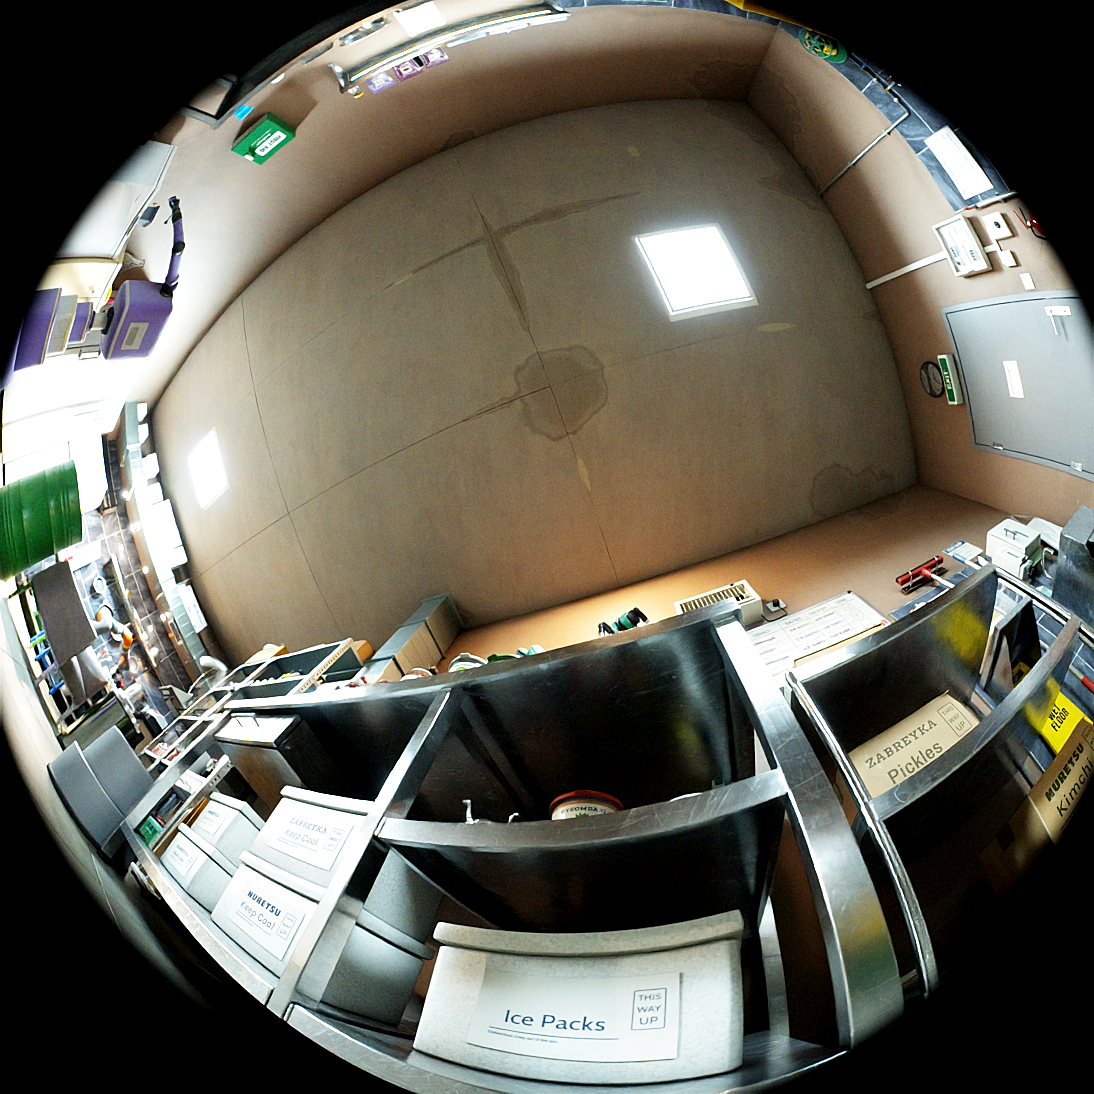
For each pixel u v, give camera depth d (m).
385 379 2.453
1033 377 0.548
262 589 3.154
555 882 0.374
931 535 1.494
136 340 0.864
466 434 2.521
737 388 2.230
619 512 2.567
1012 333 0.578
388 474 2.659
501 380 2.392
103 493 2.010
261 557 3.041
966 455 1.453
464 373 2.398
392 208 1.999
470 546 2.749
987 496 1.314
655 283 2.080
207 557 3.181
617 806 0.503
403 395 2.478
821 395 2.142
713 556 2.579
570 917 0.423
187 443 2.799
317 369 2.465
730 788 0.289
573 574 2.726
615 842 0.285
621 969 0.190
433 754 0.537
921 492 2.004
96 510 2.064
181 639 2.785
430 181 1.906
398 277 2.205
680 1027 0.101
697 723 0.681
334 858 0.392
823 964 0.250
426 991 0.421
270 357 2.455
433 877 0.382
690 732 0.689
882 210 1.051
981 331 0.849
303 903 0.286
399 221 2.043
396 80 0.758
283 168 1.107
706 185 1.738
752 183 1.653
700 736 0.690
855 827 0.300
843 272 1.779
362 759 0.837
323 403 2.545
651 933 0.222
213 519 3.014
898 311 1.580
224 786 1.089
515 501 2.620
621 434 2.418
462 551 2.767
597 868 0.352
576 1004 0.155
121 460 2.440
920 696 0.571
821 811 0.212
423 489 2.664
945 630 0.518
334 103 0.732
